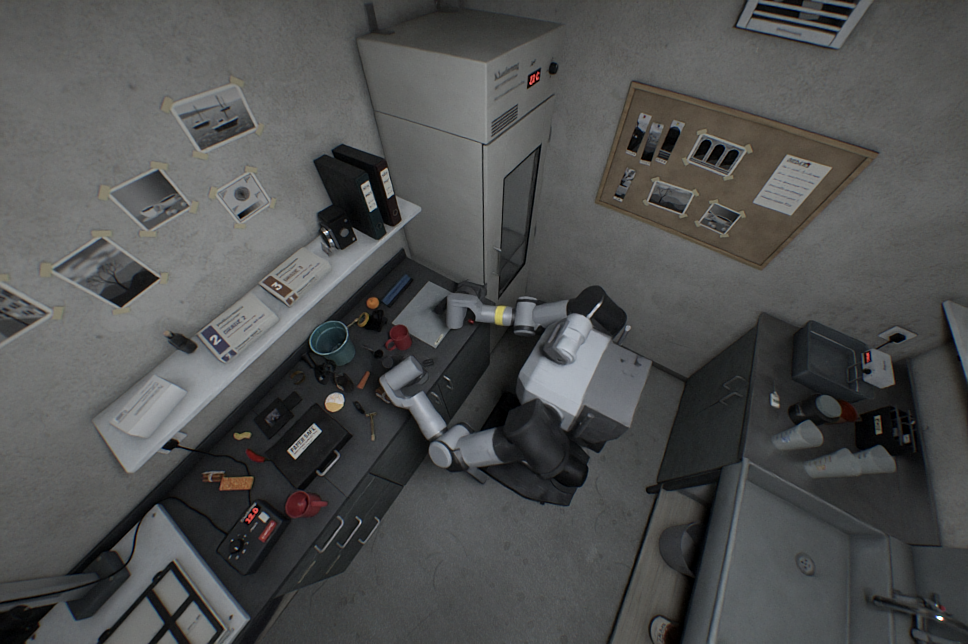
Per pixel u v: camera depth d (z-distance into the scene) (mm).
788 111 966
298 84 901
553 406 779
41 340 651
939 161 840
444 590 1560
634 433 2037
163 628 835
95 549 925
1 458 662
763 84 956
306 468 1094
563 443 777
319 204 1163
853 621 913
